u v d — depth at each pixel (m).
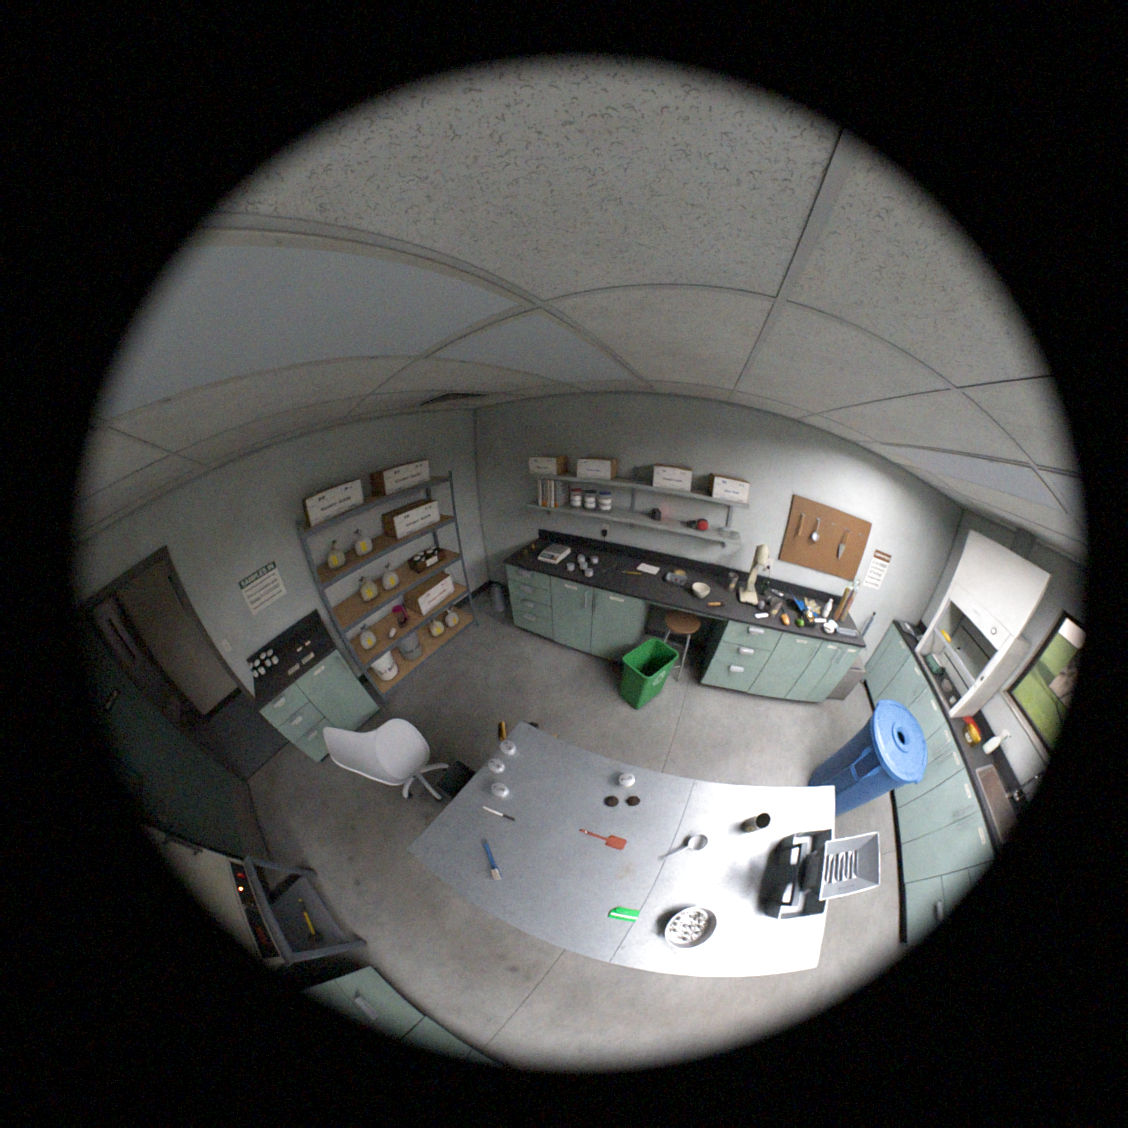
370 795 0.906
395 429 1.830
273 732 0.824
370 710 1.504
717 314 0.395
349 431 1.394
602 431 2.186
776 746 1.364
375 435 1.656
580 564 2.321
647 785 0.771
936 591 0.749
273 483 0.863
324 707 1.070
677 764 1.470
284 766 0.629
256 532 0.793
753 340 0.470
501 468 2.828
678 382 1.331
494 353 0.840
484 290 0.334
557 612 2.450
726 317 0.394
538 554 2.590
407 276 0.187
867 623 1.411
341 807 0.674
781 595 1.840
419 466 1.905
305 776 0.703
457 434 2.555
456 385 1.335
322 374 0.415
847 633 1.254
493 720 1.859
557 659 2.551
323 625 1.385
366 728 1.450
